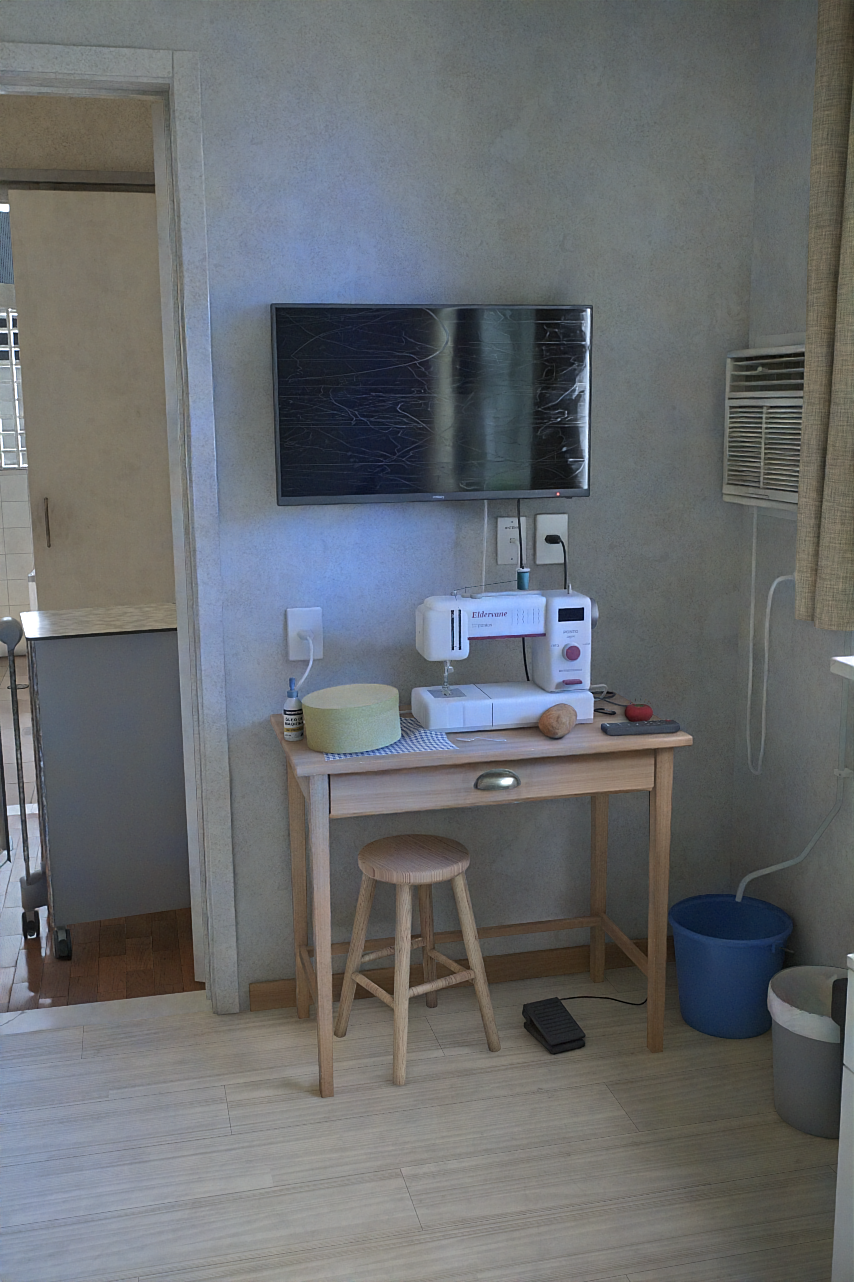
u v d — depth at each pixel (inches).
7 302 258.31
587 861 125.37
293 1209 90.03
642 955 113.39
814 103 85.02
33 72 101.23
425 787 101.68
